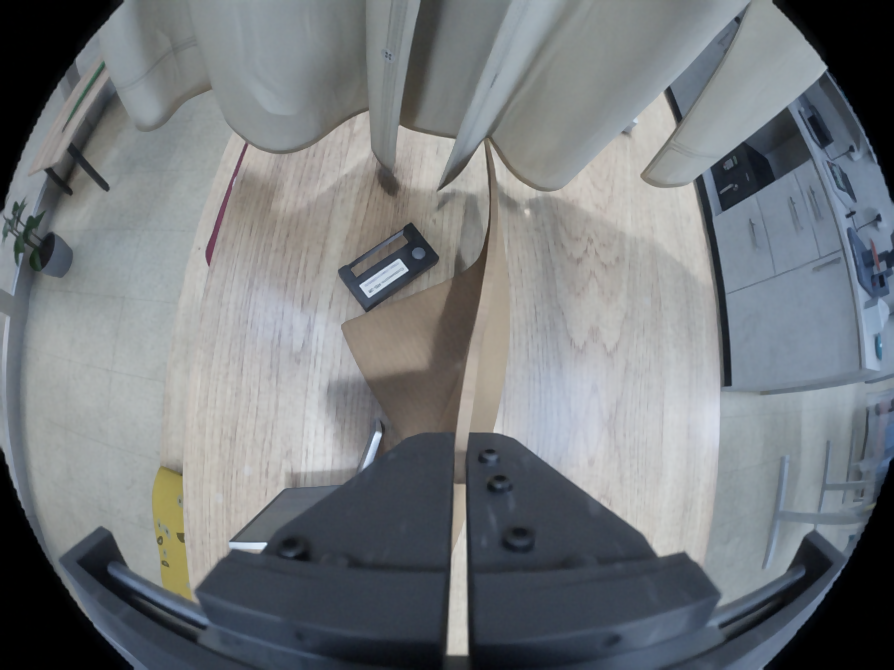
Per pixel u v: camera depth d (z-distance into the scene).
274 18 0.151
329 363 0.358
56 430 0.910
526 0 0.132
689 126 0.228
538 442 0.384
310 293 0.367
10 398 0.742
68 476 0.886
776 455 1.604
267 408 0.337
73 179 1.101
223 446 0.319
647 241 0.471
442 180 0.299
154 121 0.215
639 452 0.406
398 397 0.350
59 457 0.888
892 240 0.533
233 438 0.323
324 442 0.342
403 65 0.189
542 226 0.437
